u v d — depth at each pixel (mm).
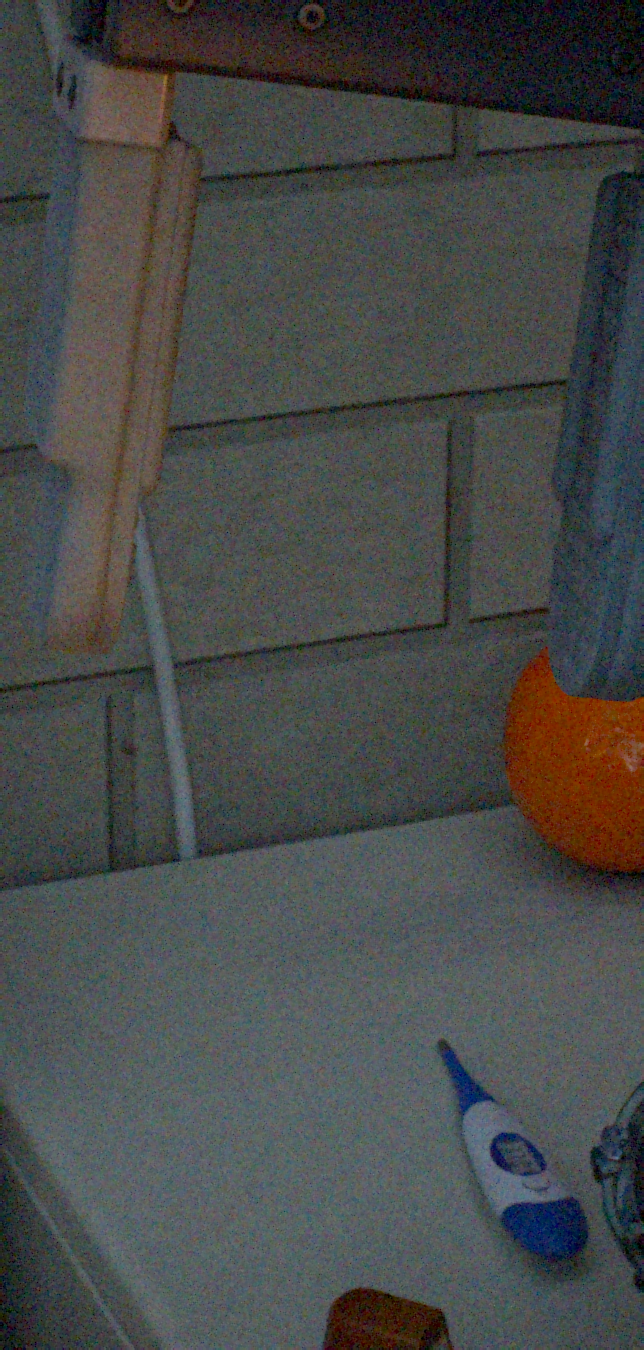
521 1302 838
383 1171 896
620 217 504
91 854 1083
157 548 1054
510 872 1060
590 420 509
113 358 474
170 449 1044
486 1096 915
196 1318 831
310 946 1014
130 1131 914
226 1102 929
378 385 1063
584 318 510
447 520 1089
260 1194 885
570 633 511
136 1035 963
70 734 1066
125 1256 858
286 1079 941
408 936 1020
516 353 1077
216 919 1030
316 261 1041
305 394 1055
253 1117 921
